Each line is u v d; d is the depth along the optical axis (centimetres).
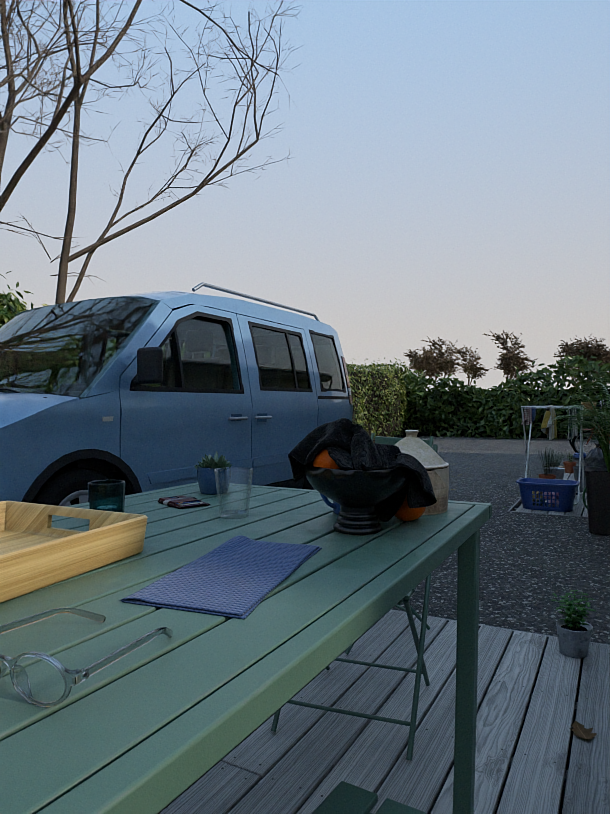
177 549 85.3
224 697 41.3
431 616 252.6
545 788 134.0
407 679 193.1
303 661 48.6
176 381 437.5
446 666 202.5
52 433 266.8
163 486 334.6
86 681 43.6
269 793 134.4
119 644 50.8
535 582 299.4
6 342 423.2
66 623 55.5
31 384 604.0
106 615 57.9
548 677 192.0
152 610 60.2
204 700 40.9
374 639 227.5
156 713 39.2
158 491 142.4
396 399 1614.9
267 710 43.5
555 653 210.9
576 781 136.0
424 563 79.4
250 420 412.8
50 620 56.2
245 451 407.8
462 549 120.0
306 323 519.9
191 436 355.9
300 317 512.9
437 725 164.0
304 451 96.5
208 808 128.8
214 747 37.6
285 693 45.9
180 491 142.9
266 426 432.2
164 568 75.2
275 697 44.5
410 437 117.0
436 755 149.2
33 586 64.6
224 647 50.4
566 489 488.2
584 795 130.6
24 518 92.8
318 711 172.8
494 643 221.6
